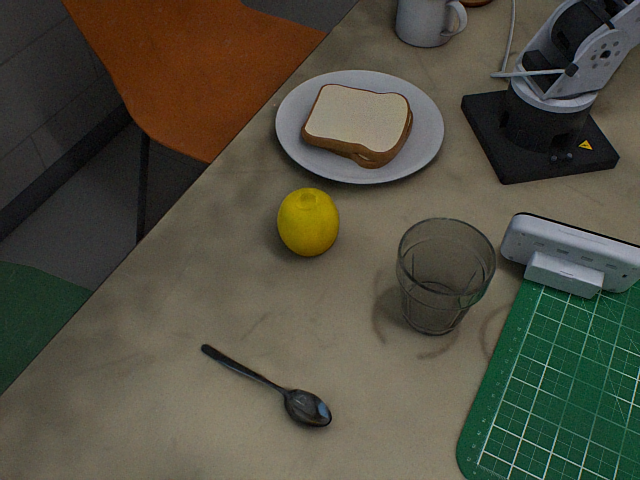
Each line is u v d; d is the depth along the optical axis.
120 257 1.556
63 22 1.490
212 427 0.533
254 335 0.588
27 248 1.569
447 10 0.829
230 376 0.562
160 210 1.652
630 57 0.865
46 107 1.544
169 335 0.587
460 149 0.747
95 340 0.582
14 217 1.587
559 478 0.508
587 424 0.537
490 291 0.623
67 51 1.536
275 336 0.588
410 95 0.785
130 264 0.636
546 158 0.718
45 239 1.587
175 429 0.532
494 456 0.519
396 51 0.865
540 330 0.593
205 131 1.181
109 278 0.625
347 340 0.587
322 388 0.557
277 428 0.533
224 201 0.691
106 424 0.533
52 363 0.567
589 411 0.544
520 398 0.550
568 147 0.727
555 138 0.739
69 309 0.928
